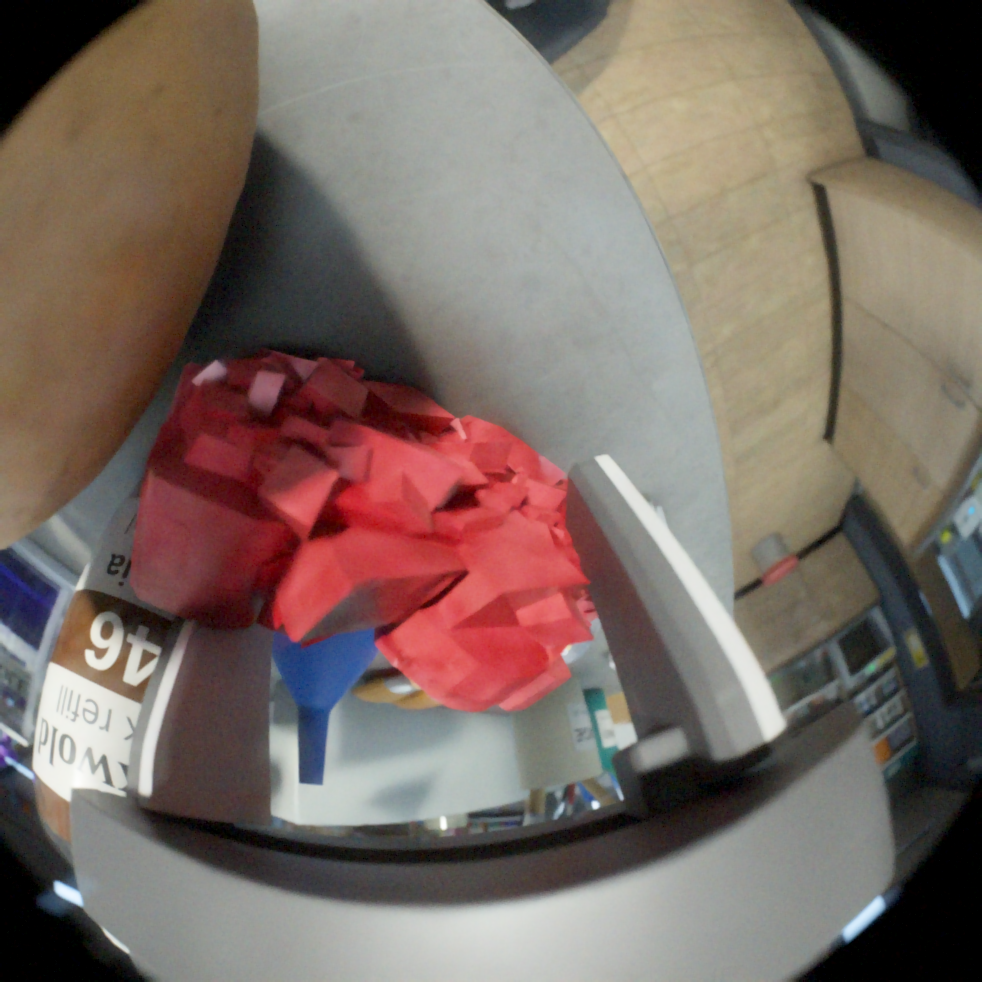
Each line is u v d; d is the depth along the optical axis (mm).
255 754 51
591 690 404
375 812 229
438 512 61
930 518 602
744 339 995
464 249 72
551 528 82
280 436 52
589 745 271
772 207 633
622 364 97
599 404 106
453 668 59
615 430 114
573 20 250
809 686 2046
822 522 2109
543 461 95
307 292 74
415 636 60
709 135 511
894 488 843
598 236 70
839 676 1753
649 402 107
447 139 52
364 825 3923
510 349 91
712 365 1075
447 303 81
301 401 60
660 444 120
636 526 52
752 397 1182
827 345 985
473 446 72
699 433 118
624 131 552
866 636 1778
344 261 70
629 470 128
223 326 75
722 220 703
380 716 304
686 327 88
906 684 1113
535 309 84
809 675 2050
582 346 92
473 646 59
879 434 859
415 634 60
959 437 355
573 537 75
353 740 264
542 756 265
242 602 52
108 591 63
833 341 967
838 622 1827
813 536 2257
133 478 104
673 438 119
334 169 54
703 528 165
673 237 762
